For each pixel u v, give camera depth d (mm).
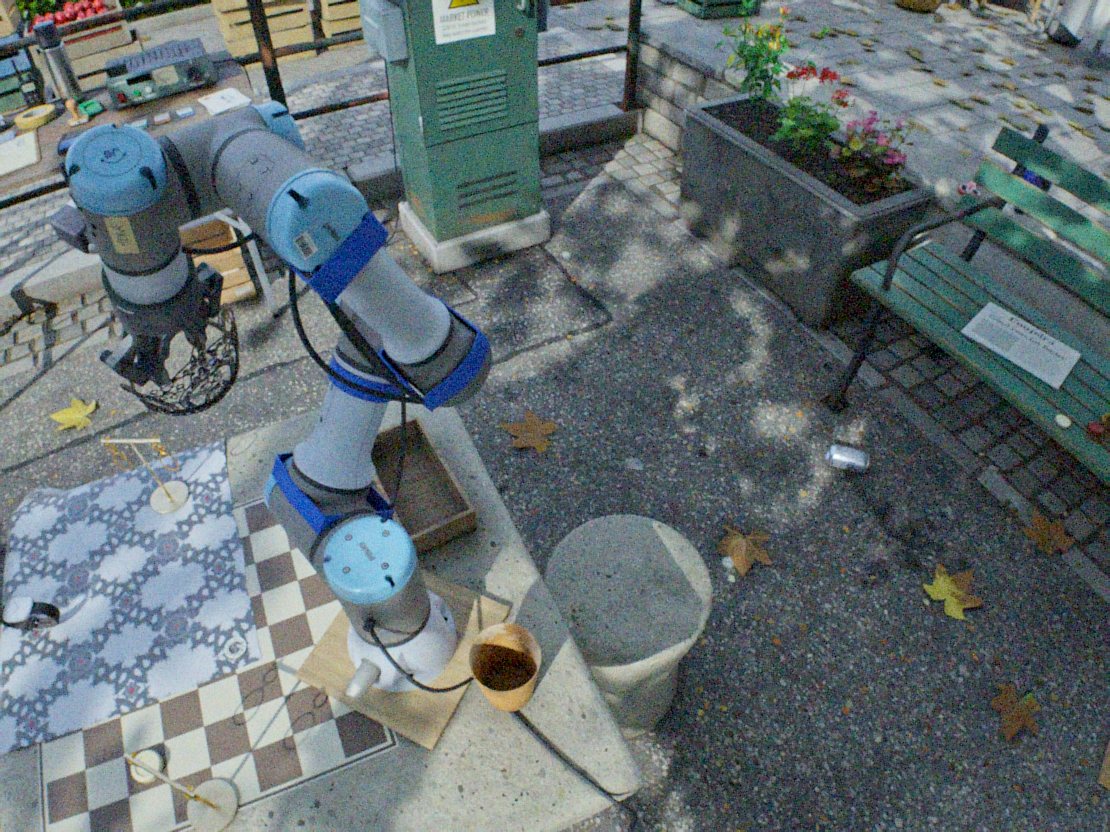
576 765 713
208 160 435
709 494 1878
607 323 2368
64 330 2357
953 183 2118
